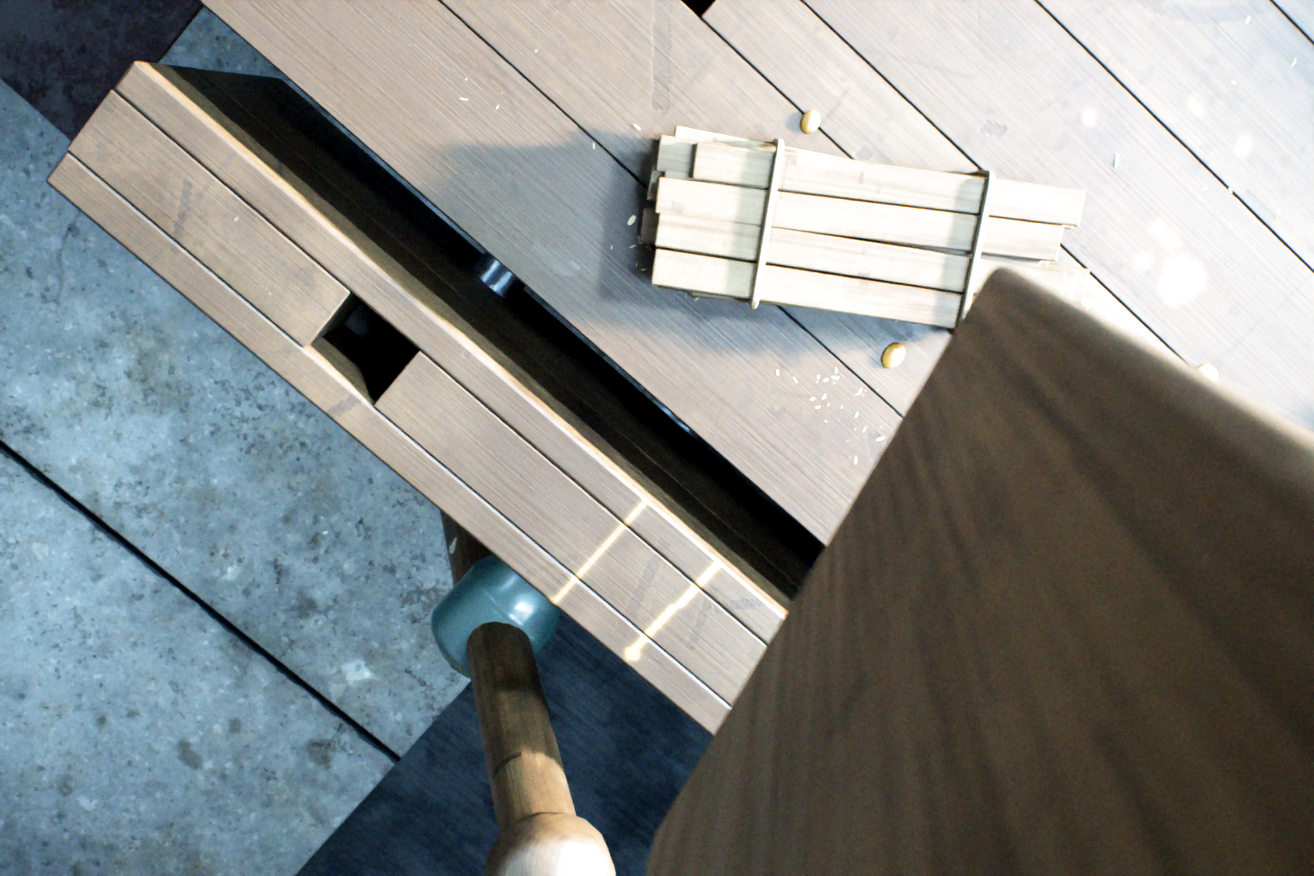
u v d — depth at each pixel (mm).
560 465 408
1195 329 395
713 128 384
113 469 1325
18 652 1371
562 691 1369
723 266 378
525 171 388
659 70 381
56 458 1323
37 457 1324
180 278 397
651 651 421
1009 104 381
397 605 1353
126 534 1340
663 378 401
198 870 1424
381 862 1415
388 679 1371
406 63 381
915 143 384
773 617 418
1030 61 379
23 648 1370
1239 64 378
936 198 373
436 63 381
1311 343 395
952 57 379
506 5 377
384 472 1321
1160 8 375
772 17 377
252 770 1397
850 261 377
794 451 405
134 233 394
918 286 381
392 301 397
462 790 1395
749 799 71
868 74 380
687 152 373
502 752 446
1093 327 55
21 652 1371
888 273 378
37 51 1232
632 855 1409
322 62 382
